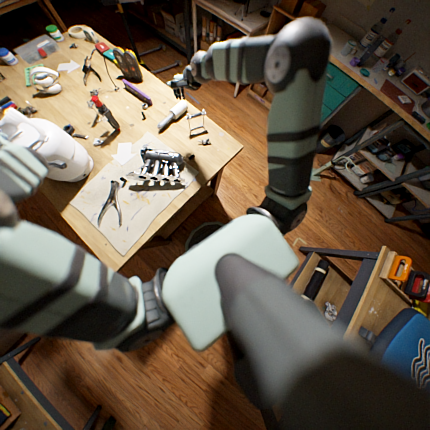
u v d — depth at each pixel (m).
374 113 1.461
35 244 0.118
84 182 0.581
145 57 1.954
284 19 1.331
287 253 0.257
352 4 1.033
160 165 0.596
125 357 1.093
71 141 0.481
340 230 1.630
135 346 0.217
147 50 1.895
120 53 0.627
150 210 0.587
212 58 0.278
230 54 0.234
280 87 0.187
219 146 0.705
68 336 0.143
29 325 0.115
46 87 0.644
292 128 0.202
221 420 1.058
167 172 0.590
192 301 0.219
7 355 0.827
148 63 1.928
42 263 0.114
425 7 0.824
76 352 1.055
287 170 0.246
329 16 1.168
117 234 0.547
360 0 0.991
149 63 1.930
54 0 2.096
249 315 0.074
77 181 0.578
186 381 1.103
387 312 0.660
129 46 1.981
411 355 0.519
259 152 1.756
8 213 0.105
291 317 0.055
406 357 0.516
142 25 2.147
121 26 2.087
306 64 0.156
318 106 0.196
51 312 0.124
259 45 0.186
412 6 0.857
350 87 1.082
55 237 0.145
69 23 1.987
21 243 0.106
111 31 2.030
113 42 1.968
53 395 0.958
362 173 1.652
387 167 1.374
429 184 1.267
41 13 1.990
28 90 0.659
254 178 1.655
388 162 1.395
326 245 1.560
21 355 0.992
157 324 0.229
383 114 1.379
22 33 1.832
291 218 0.298
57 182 0.566
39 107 0.642
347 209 1.716
